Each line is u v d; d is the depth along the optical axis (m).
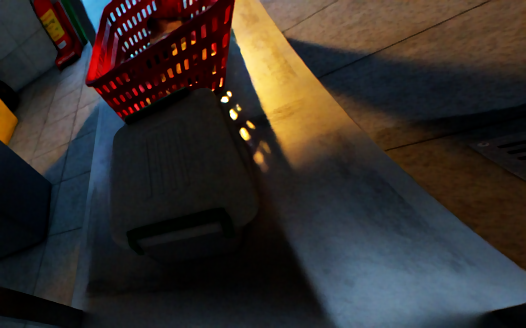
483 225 0.414
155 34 0.770
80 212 0.903
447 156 0.473
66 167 1.139
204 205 0.302
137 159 0.417
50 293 0.763
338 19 0.756
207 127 0.372
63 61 1.935
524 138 0.450
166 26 0.777
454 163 0.464
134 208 0.361
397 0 0.694
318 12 0.811
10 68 2.206
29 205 0.908
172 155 0.380
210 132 0.361
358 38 0.689
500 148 0.453
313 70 0.703
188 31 0.489
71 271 0.767
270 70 0.568
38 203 0.964
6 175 0.859
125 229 0.345
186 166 0.353
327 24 0.767
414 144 0.502
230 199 0.286
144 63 0.542
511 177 0.432
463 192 0.441
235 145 0.329
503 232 0.405
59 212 0.974
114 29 0.874
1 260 1.001
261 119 0.507
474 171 0.450
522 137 0.451
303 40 0.782
